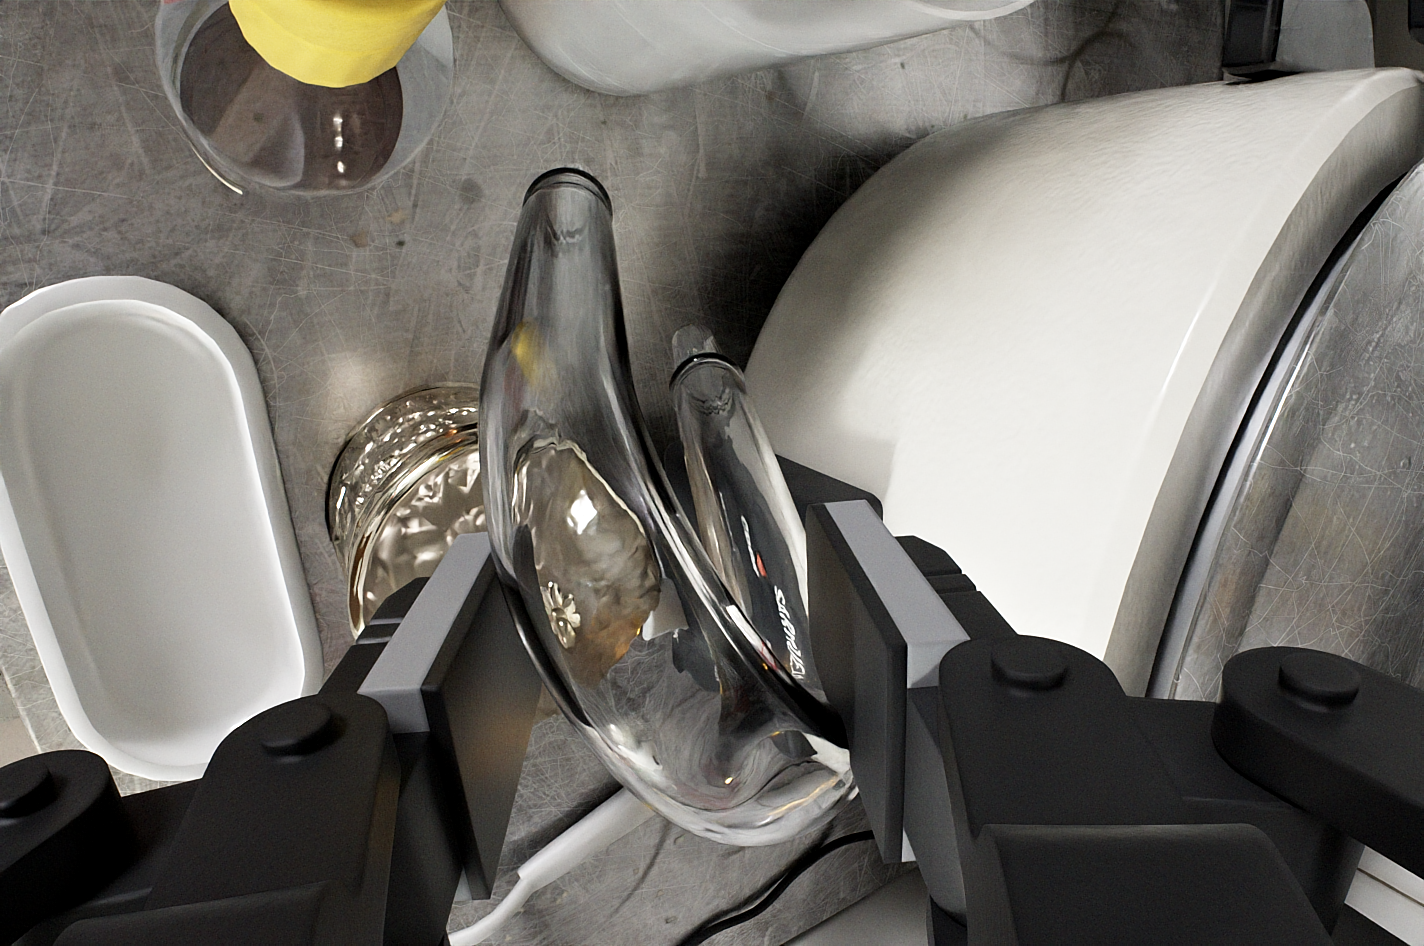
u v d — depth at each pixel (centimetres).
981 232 27.6
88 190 25.2
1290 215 19.8
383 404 32.0
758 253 39.1
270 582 31.4
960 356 25.7
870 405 28.6
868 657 6.8
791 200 39.2
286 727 5.2
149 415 27.8
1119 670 21.3
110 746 28.5
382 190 30.1
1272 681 5.0
